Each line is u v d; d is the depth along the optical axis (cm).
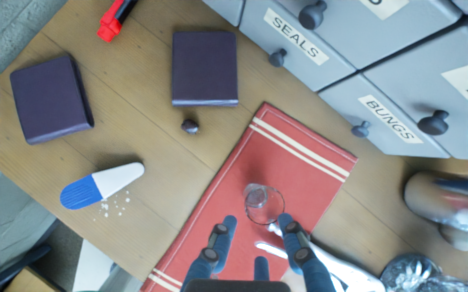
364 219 31.9
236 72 28.9
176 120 30.3
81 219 29.5
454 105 16.6
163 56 30.2
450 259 32.8
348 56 20.2
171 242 30.2
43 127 27.2
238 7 25.3
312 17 16.6
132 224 29.9
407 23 14.0
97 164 29.7
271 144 30.8
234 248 30.5
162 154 30.2
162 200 30.2
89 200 25.9
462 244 28.5
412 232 32.4
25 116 27.1
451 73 14.7
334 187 31.4
